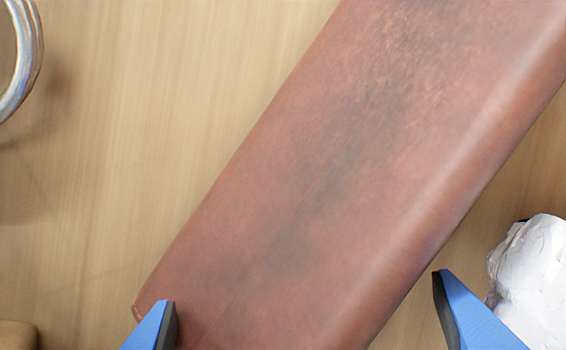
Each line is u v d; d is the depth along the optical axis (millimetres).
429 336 281
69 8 238
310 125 231
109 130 248
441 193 201
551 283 225
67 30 239
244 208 236
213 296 232
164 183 254
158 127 250
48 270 256
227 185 243
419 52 216
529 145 269
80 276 258
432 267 275
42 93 243
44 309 258
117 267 259
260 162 238
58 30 239
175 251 247
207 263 238
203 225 244
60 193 250
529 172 272
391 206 207
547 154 271
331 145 224
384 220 207
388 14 227
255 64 250
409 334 279
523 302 229
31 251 253
